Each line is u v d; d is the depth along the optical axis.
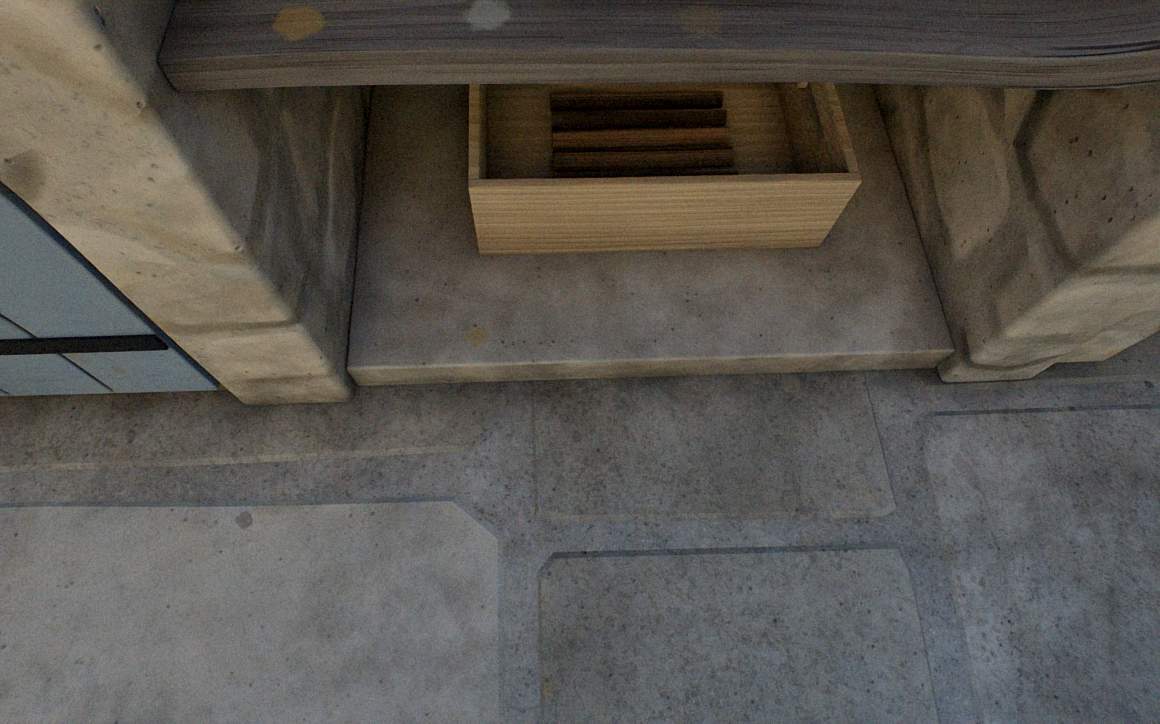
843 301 0.769
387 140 0.841
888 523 0.720
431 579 0.678
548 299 0.756
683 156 0.819
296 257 0.580
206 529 0.689
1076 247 0.565
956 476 0.741
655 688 0.643
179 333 0.580
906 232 0.812
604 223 0.732
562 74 0.384
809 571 0.693
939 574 0.699
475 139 0.693
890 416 0.771
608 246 0.773
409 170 0.823
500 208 0.700
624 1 0.386
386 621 0.660
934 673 0.659
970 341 0.723
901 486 0.737
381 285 0.756
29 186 0.398
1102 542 0.715
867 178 0.844
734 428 0.755
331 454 0.727
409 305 0.747
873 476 0.738
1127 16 0.398
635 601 0.675
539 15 0.379
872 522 0.720
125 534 0.683
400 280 0.759
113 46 0.320
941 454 0.751
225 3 0.376
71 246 0.463
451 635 0.657
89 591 0.658
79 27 0.304
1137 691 0.657
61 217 0.426
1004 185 0.656
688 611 0.673
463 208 0.803
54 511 0.689
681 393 0.770
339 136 0.723
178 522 0.691
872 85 0.912
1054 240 0.591
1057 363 0.803
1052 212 0.592
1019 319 0.645
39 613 0.648
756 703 0.641
